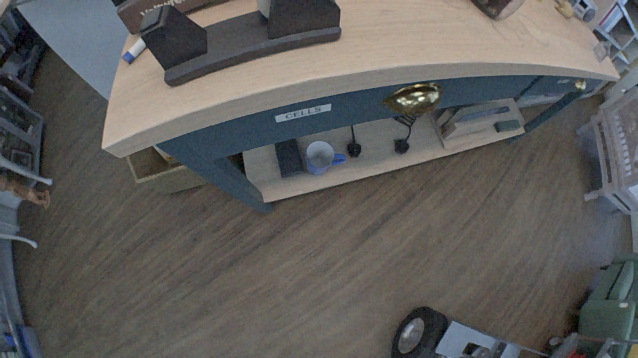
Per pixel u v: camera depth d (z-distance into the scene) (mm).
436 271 882
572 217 929
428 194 975
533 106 1147
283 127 312
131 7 165
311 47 195
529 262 871
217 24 187
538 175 1007
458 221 941
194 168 373
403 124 889
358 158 847
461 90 322
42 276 763
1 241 635
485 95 356
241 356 773
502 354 518
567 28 277
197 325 804
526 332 754
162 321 796
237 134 294
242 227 931
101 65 521
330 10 165
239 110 198
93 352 675
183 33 150
